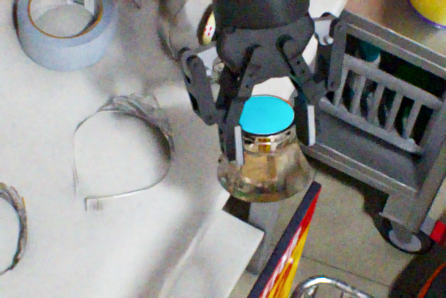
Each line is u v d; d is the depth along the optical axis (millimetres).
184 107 1302
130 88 1308
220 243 1879
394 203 1942
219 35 882
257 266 2011
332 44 917
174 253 1205
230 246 1878
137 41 1344
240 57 887
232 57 884
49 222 1210
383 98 1983
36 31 1282
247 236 1891
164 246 1208
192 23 1365
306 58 1356
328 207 2130
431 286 1831
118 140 1271
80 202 1226
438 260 2093
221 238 1884
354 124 1949
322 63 944
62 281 1176
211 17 1307
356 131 1959
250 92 896
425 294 1825
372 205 2141
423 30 1651
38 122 1273
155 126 1284
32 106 1283
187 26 1362
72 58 1293
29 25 1286
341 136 1951
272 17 854
